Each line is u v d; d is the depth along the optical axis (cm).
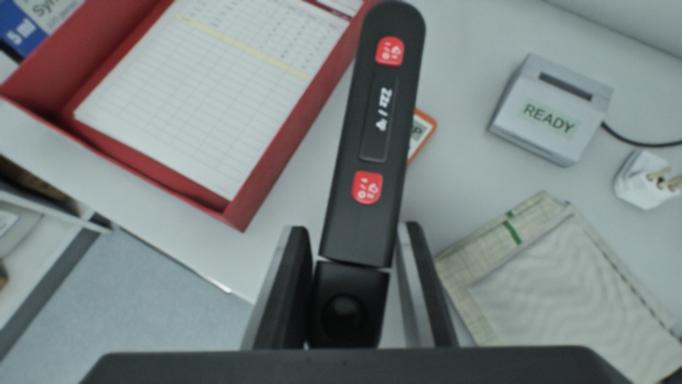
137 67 39.2
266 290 9.4
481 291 31.5
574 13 44.7
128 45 40.6
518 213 35.2
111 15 37.9
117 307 112.1
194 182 35.5
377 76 12.7
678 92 41.4
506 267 32.4
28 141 36.8
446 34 43.1
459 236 34.9
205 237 34.1
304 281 11.2
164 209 34.9
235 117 37.6
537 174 37.4
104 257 117.0
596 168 37.8
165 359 6.4
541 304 31.8
